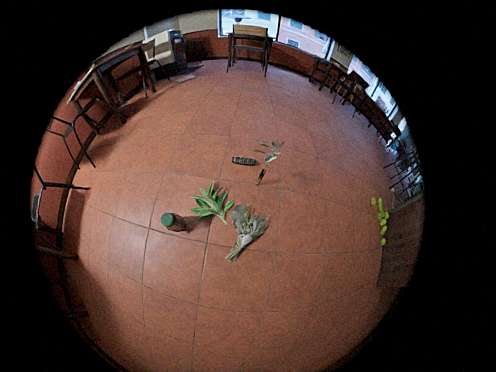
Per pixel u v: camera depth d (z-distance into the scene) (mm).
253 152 529
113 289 339
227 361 250
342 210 456
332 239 419
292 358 220
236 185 482
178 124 594
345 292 332
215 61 1328
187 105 660
